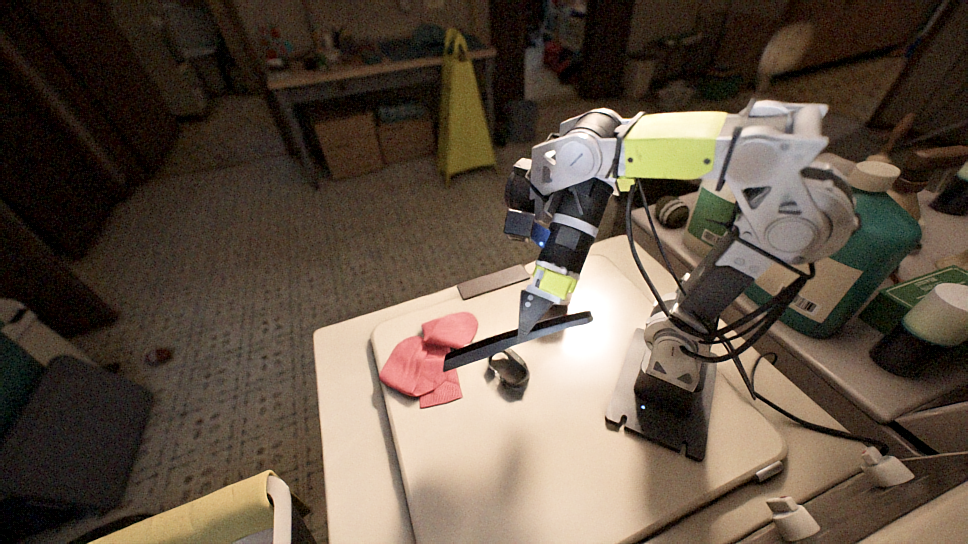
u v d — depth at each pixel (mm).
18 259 1703
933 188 636
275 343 1873
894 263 564
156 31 3552
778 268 672
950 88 2923
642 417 549
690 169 354
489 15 3206
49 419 1325
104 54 3040
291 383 1708
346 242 2440
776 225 337
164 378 1753
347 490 520
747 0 3963
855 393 600
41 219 2226
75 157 2642
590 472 507
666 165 363
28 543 1331
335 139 2853
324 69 2512
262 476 595
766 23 3842
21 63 2449
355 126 2856
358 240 2450
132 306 2093
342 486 524
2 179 2103
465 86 2525
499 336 471
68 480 1295
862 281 584
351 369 659
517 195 486
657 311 502
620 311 707
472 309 723
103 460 1405
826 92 3977
